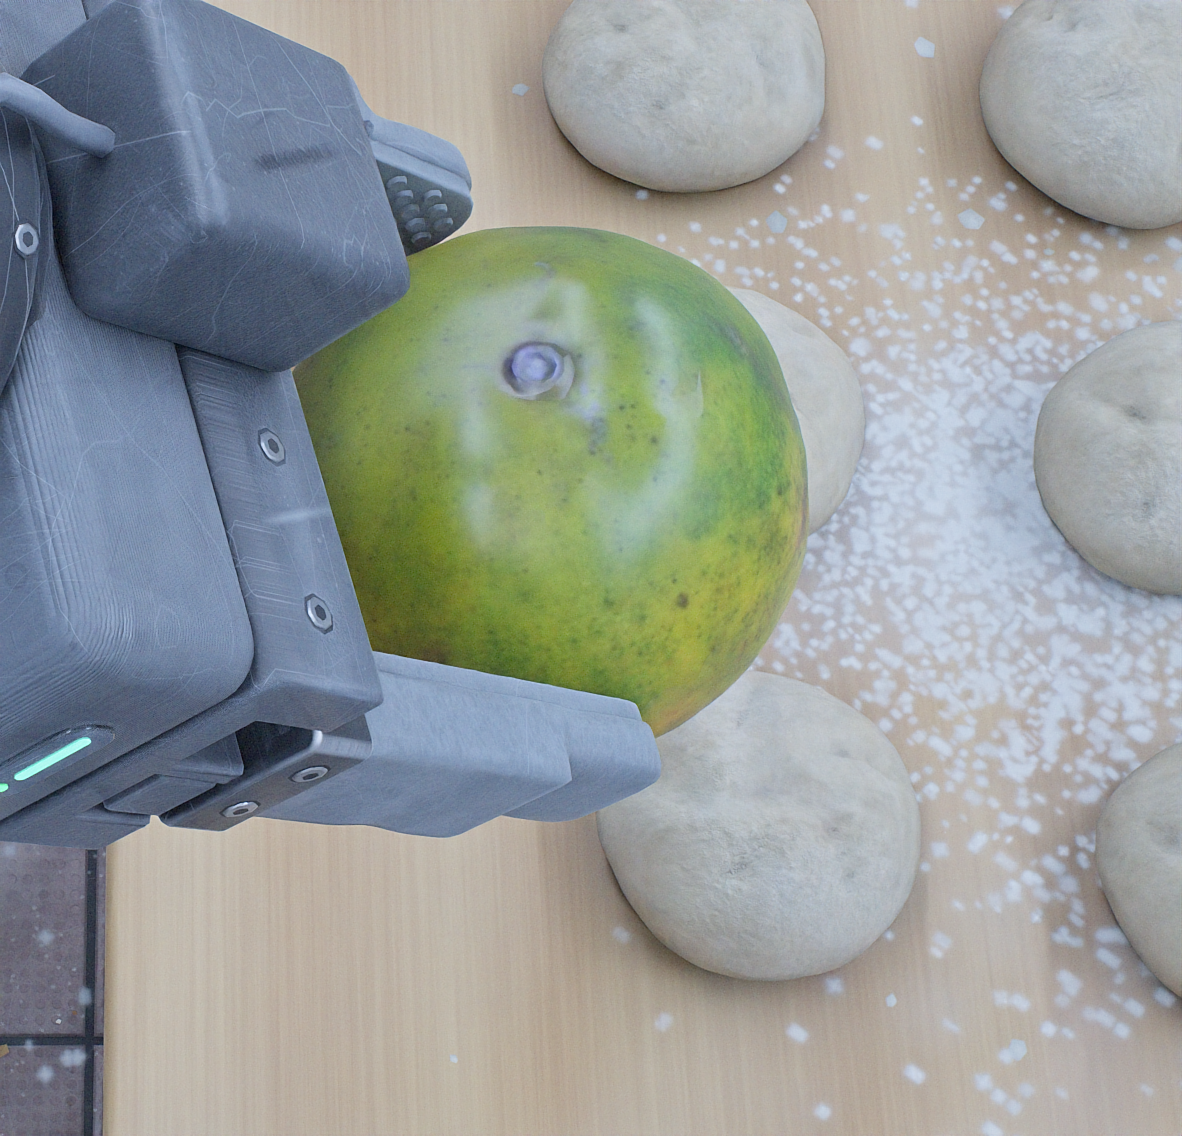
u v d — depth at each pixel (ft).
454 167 1.321
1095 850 1.946
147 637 0.903
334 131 0.995
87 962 5.028
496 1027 1.911
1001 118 2.158
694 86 2.129
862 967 1.917
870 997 1.907
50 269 0.938
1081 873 1.939
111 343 0.958
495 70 2.262
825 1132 1.868
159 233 0.925
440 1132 1.881
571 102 2.176
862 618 2.030
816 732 1.885
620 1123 1.877
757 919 1.853
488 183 2.214
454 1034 1.910
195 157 0.921
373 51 2.276
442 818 1.155
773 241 2.178
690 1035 1.902
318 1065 1.905
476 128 2.238
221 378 1.005
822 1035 1.897
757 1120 1.874
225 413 0.997
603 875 1.955
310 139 0.979
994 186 2.190
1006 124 2.154
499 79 2.258
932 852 1.951
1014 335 2.130
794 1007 1.907
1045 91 2.130
